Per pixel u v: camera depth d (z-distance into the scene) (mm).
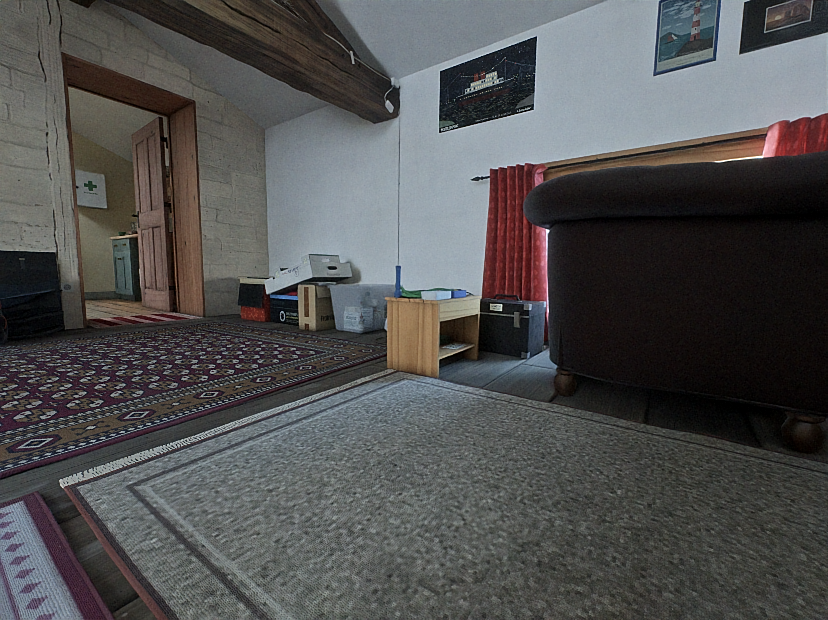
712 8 1634
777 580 507
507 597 476
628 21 1830
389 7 2166
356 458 823
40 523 602
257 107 3343
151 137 3549
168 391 1260
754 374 931
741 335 933
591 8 1919
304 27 1962
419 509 651
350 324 2618
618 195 976
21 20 2272
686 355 1008
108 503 655
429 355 1487
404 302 1541
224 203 3373
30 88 2325
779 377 903
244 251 3562
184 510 640
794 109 1519
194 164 3166
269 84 3019
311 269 2582
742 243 907
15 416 1032
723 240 928
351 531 593
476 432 964
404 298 1528
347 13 2262
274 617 445
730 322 942
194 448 860
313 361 1697
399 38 2347
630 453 861
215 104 3247
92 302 4536
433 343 1471
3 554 538
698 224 957
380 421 1029
